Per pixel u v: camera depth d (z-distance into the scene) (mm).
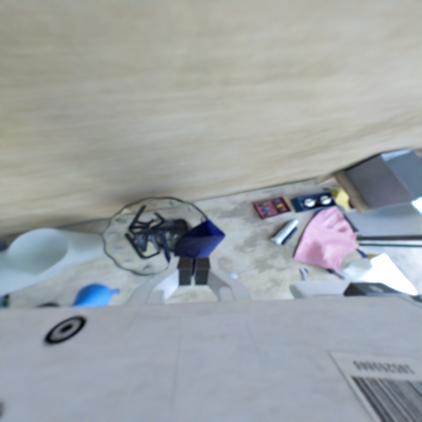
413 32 140
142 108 153
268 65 140
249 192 583
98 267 461
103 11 89
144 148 213
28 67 105
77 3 84
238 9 100
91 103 138
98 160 215
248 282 486
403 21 130
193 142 224
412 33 141
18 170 199
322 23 118
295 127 245
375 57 156
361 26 126
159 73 126
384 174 475
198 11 97
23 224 392
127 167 248
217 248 509
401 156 518
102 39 100
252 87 158
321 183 751
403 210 1074
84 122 154
